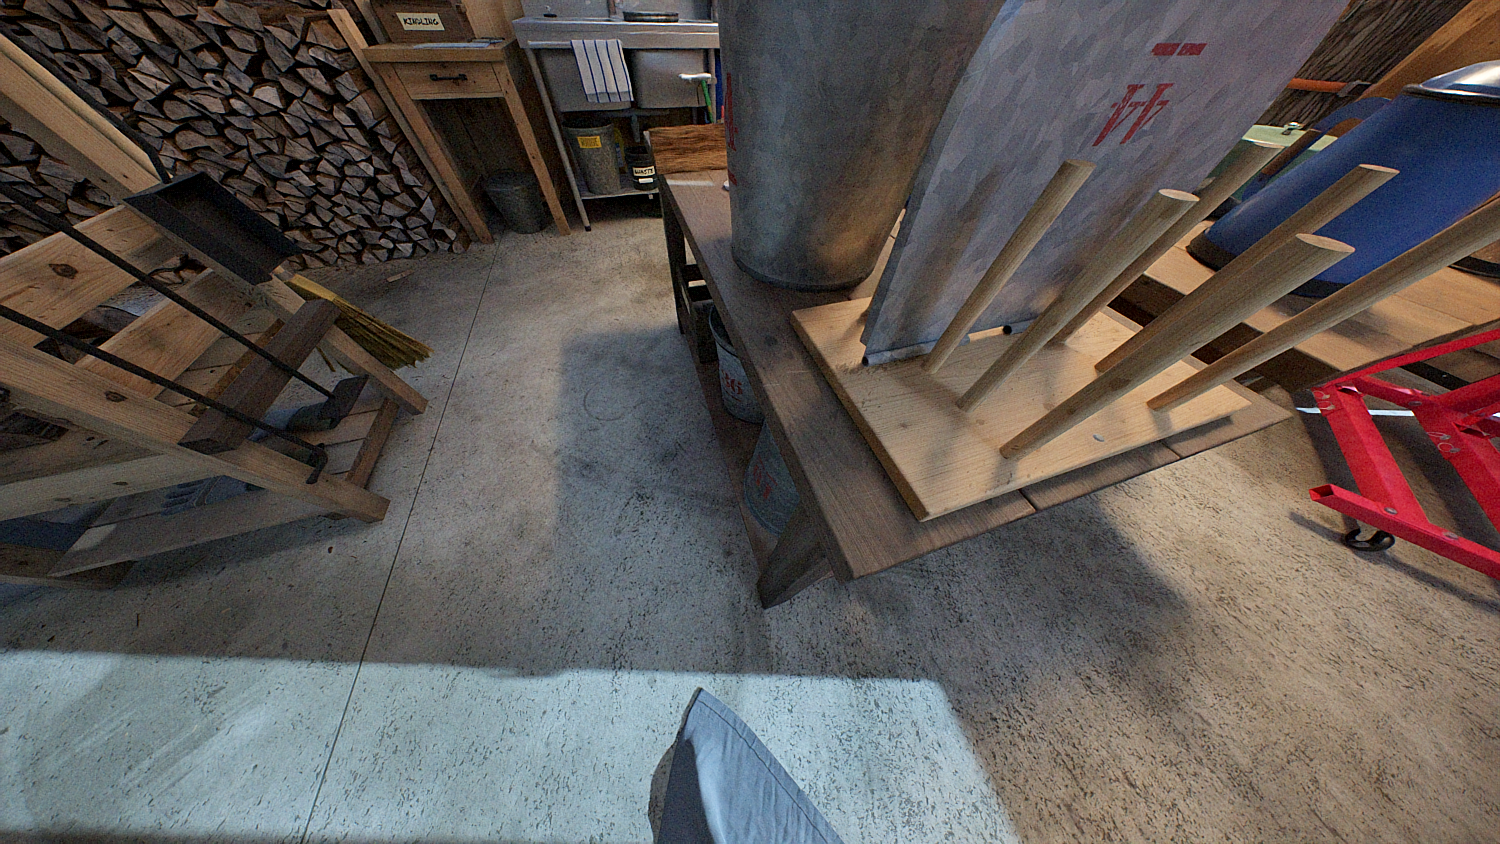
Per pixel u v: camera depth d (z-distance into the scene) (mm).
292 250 753
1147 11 174
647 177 2007
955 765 650
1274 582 872
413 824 591
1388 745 679
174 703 686
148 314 612
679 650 757
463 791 617
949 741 671
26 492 570
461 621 785
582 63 1491
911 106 278
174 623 772
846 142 294
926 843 588
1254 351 234
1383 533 887
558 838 585
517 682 717
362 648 749
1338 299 202
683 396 1245
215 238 617
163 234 649
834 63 254
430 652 747
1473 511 1009
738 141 344
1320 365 322
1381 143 329
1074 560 897
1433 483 1068
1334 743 679
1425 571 896
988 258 270
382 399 1065
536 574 852
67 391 487
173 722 668
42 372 471
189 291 668
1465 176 306
